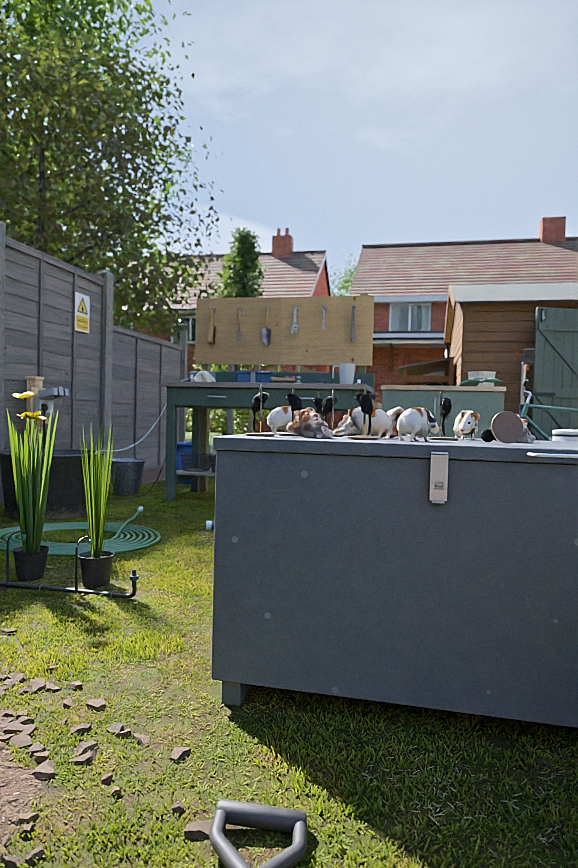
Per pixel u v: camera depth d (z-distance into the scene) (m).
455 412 3.940
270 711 1.285
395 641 1.204
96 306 5.045
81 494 3.530
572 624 1.128
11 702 1.295
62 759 1.083
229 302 4.777
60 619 1.813
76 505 3.512
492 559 1.157
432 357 16.657
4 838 0.869
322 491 1.229
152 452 6.701
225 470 1.275
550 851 0.887
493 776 1.062
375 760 1.108
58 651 1.571
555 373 6.615
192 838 0.894
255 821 0.901
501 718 1.278
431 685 1.191
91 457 2.146
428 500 1.182
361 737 1.183
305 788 1.014
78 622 1.790
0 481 3.909
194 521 3.502
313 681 1.245
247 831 0.913
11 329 4.029
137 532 3.089
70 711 1.263
